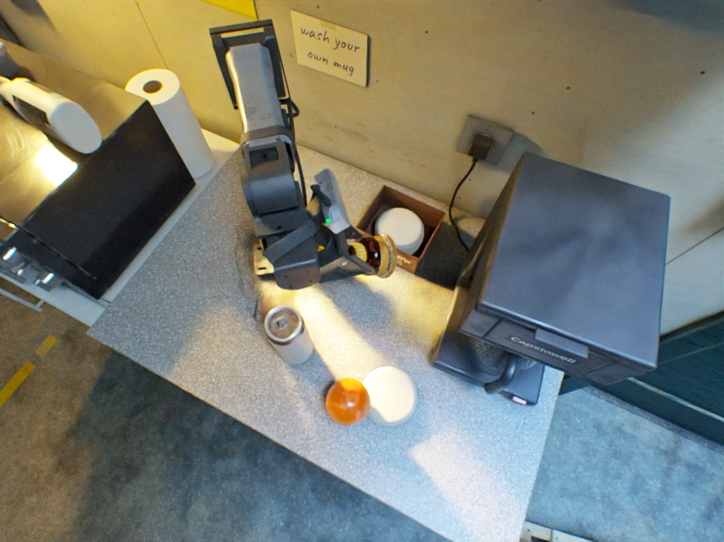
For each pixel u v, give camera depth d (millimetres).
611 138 609
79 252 751
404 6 587
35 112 619
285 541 1390
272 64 565
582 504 1447
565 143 651
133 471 1480
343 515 1425
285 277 495
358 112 808
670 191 636
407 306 803
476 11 548
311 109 865
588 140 628
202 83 967
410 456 684
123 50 1005
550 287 456
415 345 768
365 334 777
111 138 713
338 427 703
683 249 718
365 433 699
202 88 984
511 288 455
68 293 875
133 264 903
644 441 1541
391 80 706
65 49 1130
